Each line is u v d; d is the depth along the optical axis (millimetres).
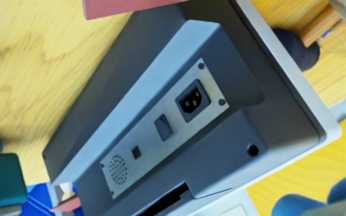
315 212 58
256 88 202
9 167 325
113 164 336
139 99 272
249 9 266
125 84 253
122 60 253
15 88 283
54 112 350
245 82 207
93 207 368
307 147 200
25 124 346
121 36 252
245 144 175
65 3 223
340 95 532
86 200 380
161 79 257
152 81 253
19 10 211
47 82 295
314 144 203
